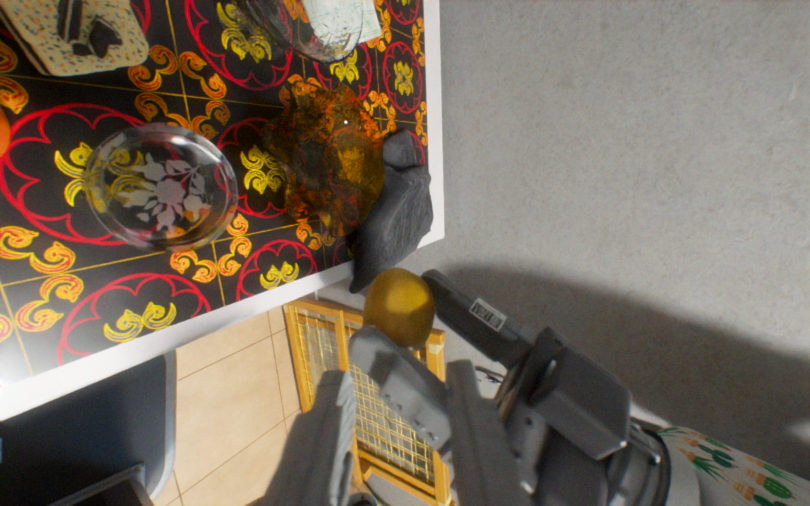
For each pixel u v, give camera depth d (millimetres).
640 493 139
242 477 1190
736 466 450
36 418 584
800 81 463
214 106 372
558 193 682
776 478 435
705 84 520
